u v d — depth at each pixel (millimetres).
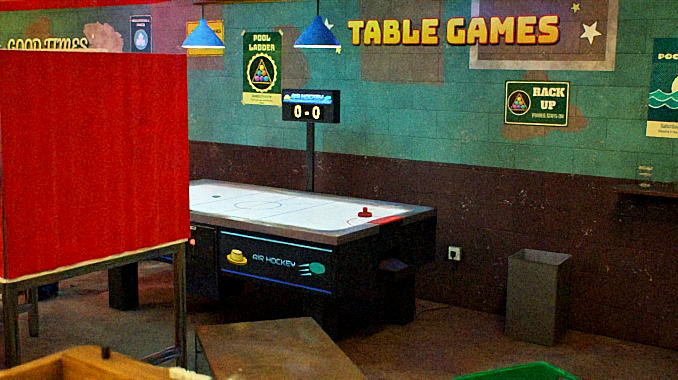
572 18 5134
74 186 3634
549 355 4893
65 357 2285
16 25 8580
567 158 5262
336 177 6366
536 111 5344
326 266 4489
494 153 5557
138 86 3880
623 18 4953
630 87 4977
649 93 4916
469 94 5614
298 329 3959
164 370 2115
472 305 5797
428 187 5892
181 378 2067
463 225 5762
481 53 5525
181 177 4176
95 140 3701
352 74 6162
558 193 5325
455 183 5760
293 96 5904
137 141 3908
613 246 5155
